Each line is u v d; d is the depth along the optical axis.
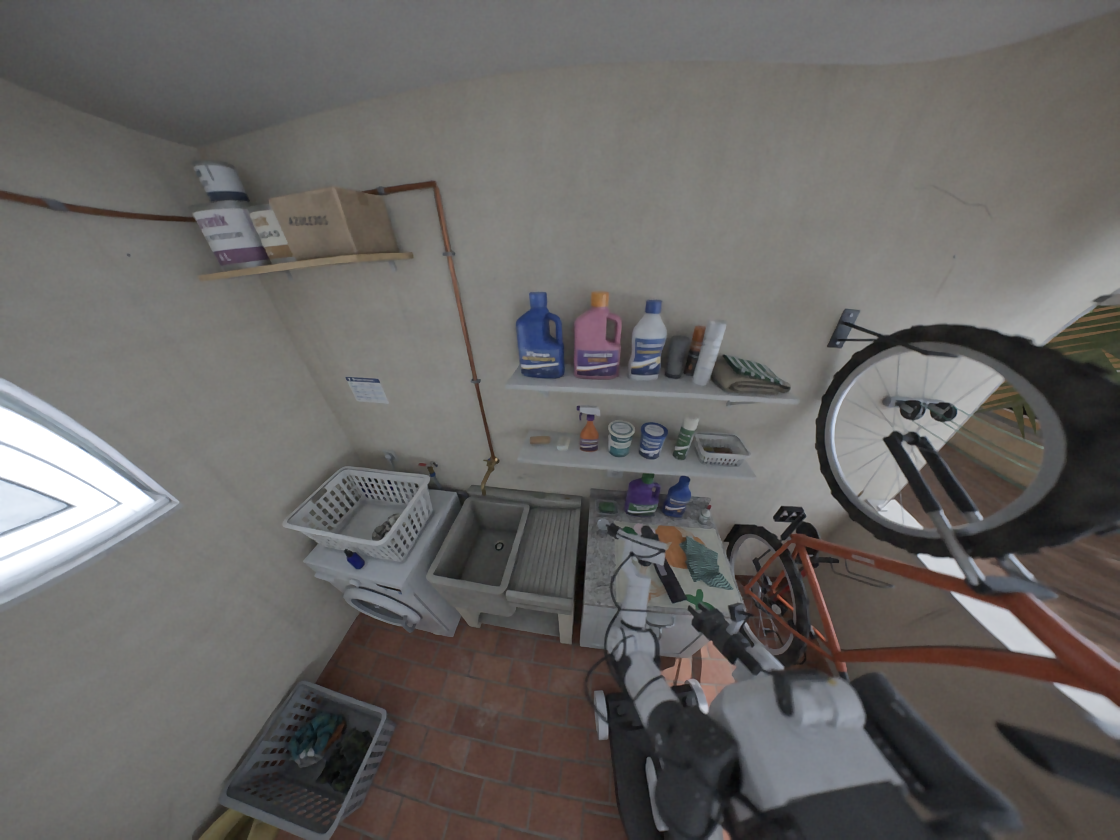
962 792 0.295
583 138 0.642
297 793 0.938
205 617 0.825
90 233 0.573
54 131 0.533
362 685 1.298
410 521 1.290
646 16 0.412
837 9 0.368
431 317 0.992
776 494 1.261
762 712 0.398
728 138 0.595
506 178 0.716
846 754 0.330
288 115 0.648
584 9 0.402
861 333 0.794
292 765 1.004
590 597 0.988
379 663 1.395
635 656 0.589
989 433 2.516
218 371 0.878
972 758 0.701
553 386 0.851
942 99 0.474
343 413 1.370
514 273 0.864
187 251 0.753
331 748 1.049
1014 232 0.569
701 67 0.526
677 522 1.265
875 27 0.393
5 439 0.516
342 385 1.256
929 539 0.532
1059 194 0.524
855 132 0.534
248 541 0.987
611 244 0.778
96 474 0.620
